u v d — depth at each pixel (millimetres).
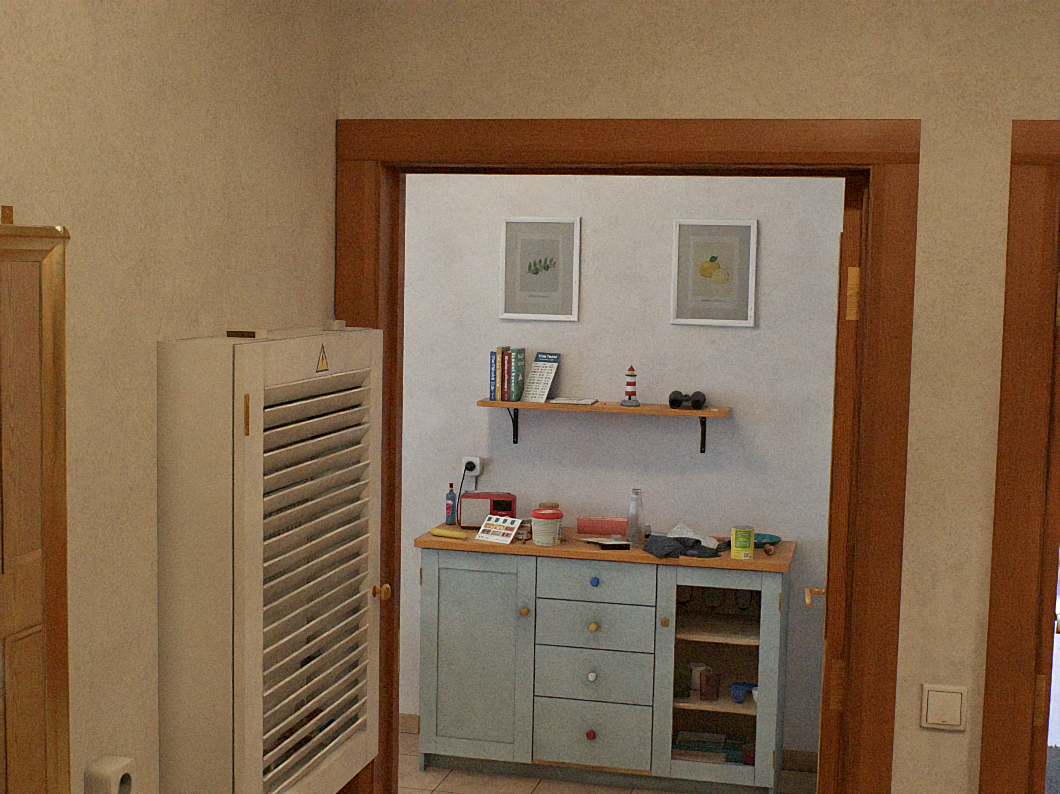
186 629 2195
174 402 2169
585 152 2710
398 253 2905
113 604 2076
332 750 2585
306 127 2682
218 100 2330
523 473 5563
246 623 2179
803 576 5346
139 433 2129
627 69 2694
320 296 2783
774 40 2628
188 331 2266
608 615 5095
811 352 5275
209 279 2328
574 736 5159
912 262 2588
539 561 5138
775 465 5338
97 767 2017
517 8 2733
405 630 5726
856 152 2595
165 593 2198
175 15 2179
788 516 5342
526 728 5199
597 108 2713
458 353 5585
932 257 2594
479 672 5229
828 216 5222
